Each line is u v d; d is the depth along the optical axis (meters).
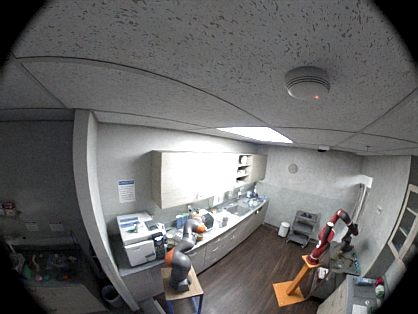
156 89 0.372
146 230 1.119
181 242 1.009
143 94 0.410
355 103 0.201
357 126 0.346
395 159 0.485
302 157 2.700
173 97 0.454
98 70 0.201
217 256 1.906
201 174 1.738
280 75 0.226
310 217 2.221
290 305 0.849
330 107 0.295
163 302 1.009
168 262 0.823
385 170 0.693
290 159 2.933
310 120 0.497
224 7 0.087
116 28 0.099
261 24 0.106
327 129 0.559
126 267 0.878
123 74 0.249
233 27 0.122
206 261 1.701
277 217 3.110
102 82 0.267
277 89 0.297
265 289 1.283
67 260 0.535
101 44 0.122
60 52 0.085
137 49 0.165
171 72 0.267
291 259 1.874
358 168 1.643
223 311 0.954
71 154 0.855
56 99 0.269
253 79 0.272
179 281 0.808
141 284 0.916
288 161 2.972
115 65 0.196
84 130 0.529
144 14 0.089
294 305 0.823
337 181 2.028
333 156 2.121
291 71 0.193
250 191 3.616
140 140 1.417
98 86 0.286
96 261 0.651
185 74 0.279
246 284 1.446
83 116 0.510
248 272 1.718
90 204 0.581
